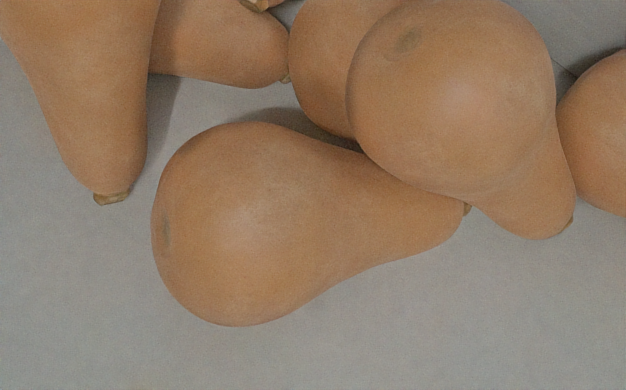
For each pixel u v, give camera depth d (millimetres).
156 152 397
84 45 318
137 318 355
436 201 363
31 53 321
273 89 424
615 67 372
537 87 312
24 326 347
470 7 313
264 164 315
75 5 306
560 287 387
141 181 388
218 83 412
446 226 369
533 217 365
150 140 400
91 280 361
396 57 317
